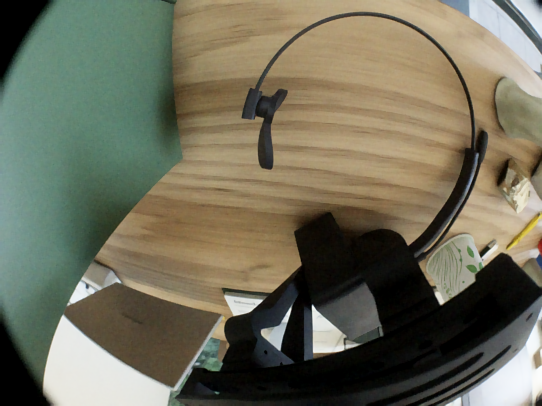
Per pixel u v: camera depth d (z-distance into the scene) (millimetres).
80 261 59
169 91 128
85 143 62
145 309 243
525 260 243
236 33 112
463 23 79
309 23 107
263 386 57
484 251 211
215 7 97
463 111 126
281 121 149
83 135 59
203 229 214
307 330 112
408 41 104
